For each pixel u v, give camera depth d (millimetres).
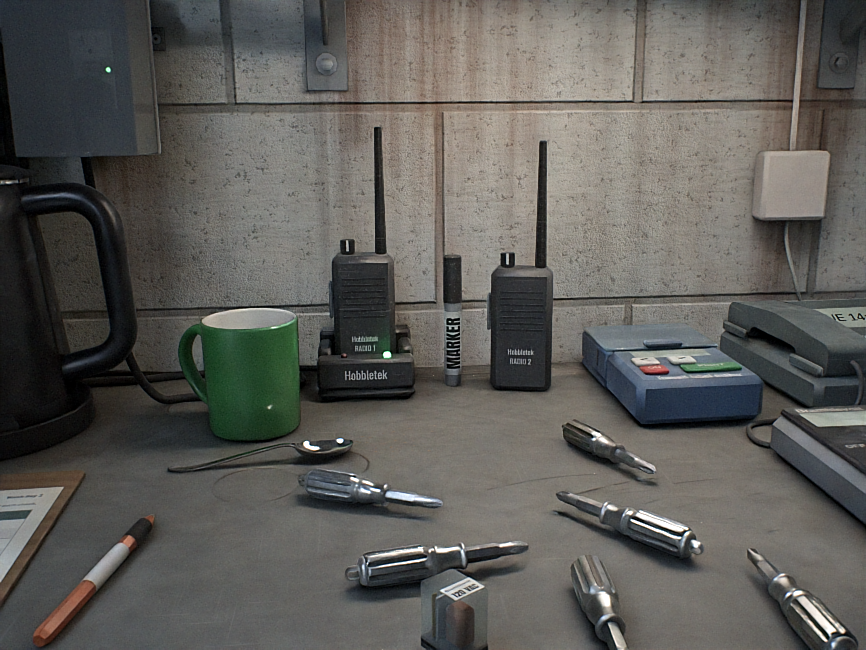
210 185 854
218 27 820
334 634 436
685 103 876
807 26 868
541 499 589
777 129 890
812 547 520
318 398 807
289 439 704
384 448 683
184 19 816
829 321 789
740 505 578
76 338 879
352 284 797
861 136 900
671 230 906
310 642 430
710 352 793
